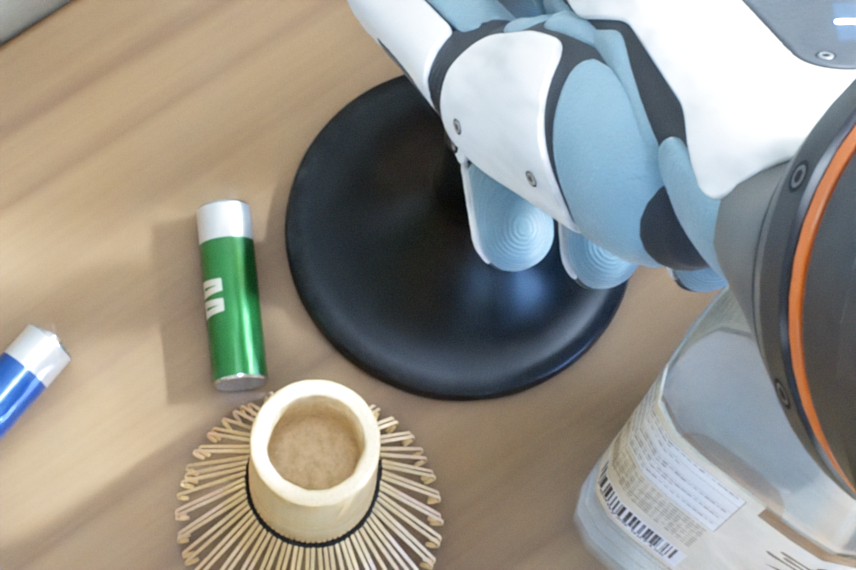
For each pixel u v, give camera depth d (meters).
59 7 0.598
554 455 0.567
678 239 0.270
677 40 0.266
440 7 0.315
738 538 0.451
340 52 0.595
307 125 0.589
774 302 0.224
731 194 0.248
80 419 0.561
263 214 0.581
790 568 0.445
